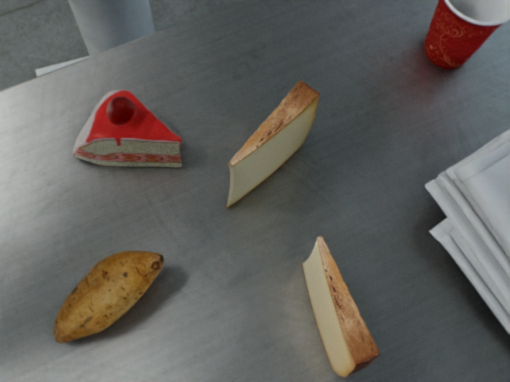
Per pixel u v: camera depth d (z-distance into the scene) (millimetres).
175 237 611
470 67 686
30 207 614
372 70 680
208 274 601
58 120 644
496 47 696
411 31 697
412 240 621
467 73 684
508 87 681
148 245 607
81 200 619
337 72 677
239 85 666
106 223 612
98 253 603
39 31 1641
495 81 682
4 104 647
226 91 664
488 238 575
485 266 572
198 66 671
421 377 580
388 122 661
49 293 589
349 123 658
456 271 613
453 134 660
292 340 585
